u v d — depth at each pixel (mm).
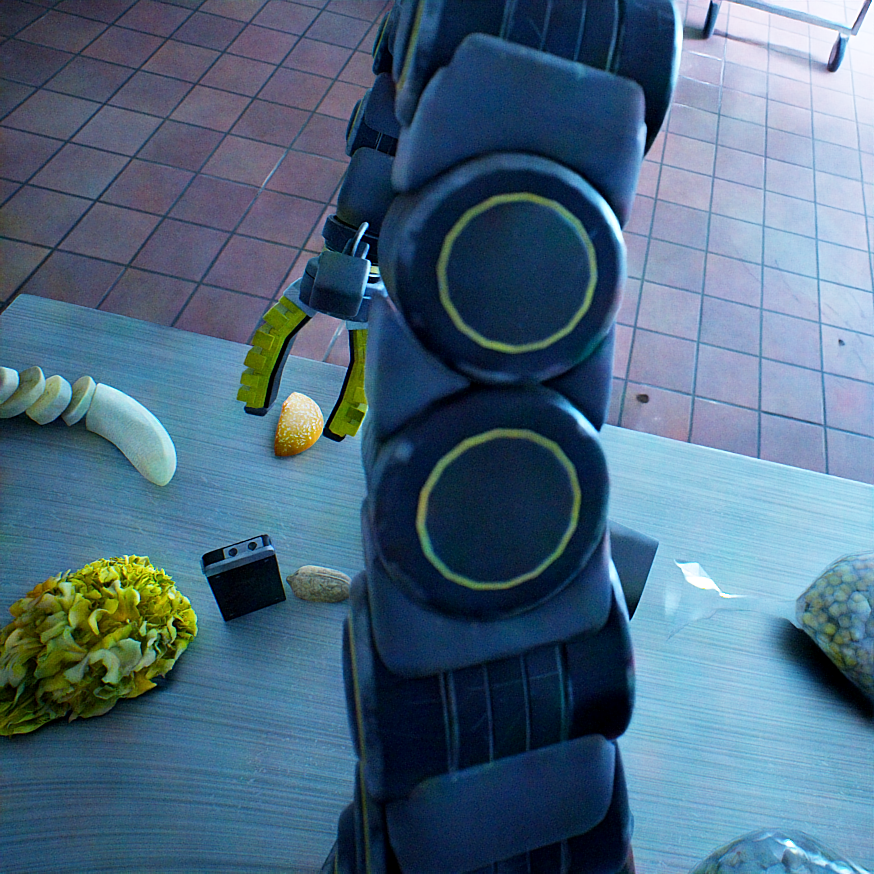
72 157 1947
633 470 717
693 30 2986
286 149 2127
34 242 1770
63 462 610
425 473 190
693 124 2608
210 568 500
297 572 579
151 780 502
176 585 573
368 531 217
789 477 750
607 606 218
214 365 692
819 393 1998
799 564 696
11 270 1713
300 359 715
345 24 2533
